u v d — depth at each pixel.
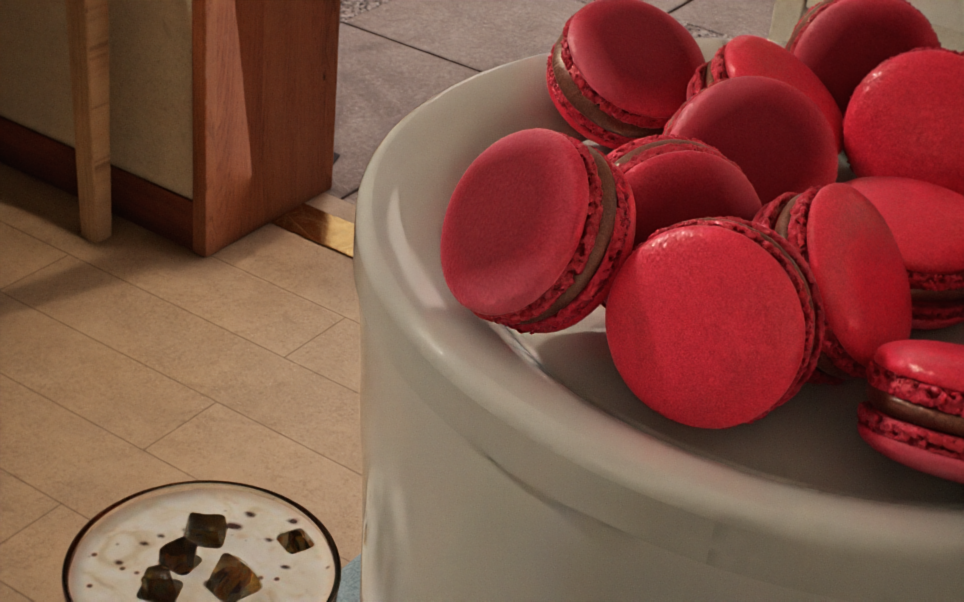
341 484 2.187
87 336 2.433
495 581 0.357
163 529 0.533
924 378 0.318
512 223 0.344
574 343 0.376
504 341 0.360
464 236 0.355
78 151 2.590
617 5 0.461
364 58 3.390
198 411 2.298
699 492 0.310
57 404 2.284
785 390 0.330
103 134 2.577
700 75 0.444
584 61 0.447
